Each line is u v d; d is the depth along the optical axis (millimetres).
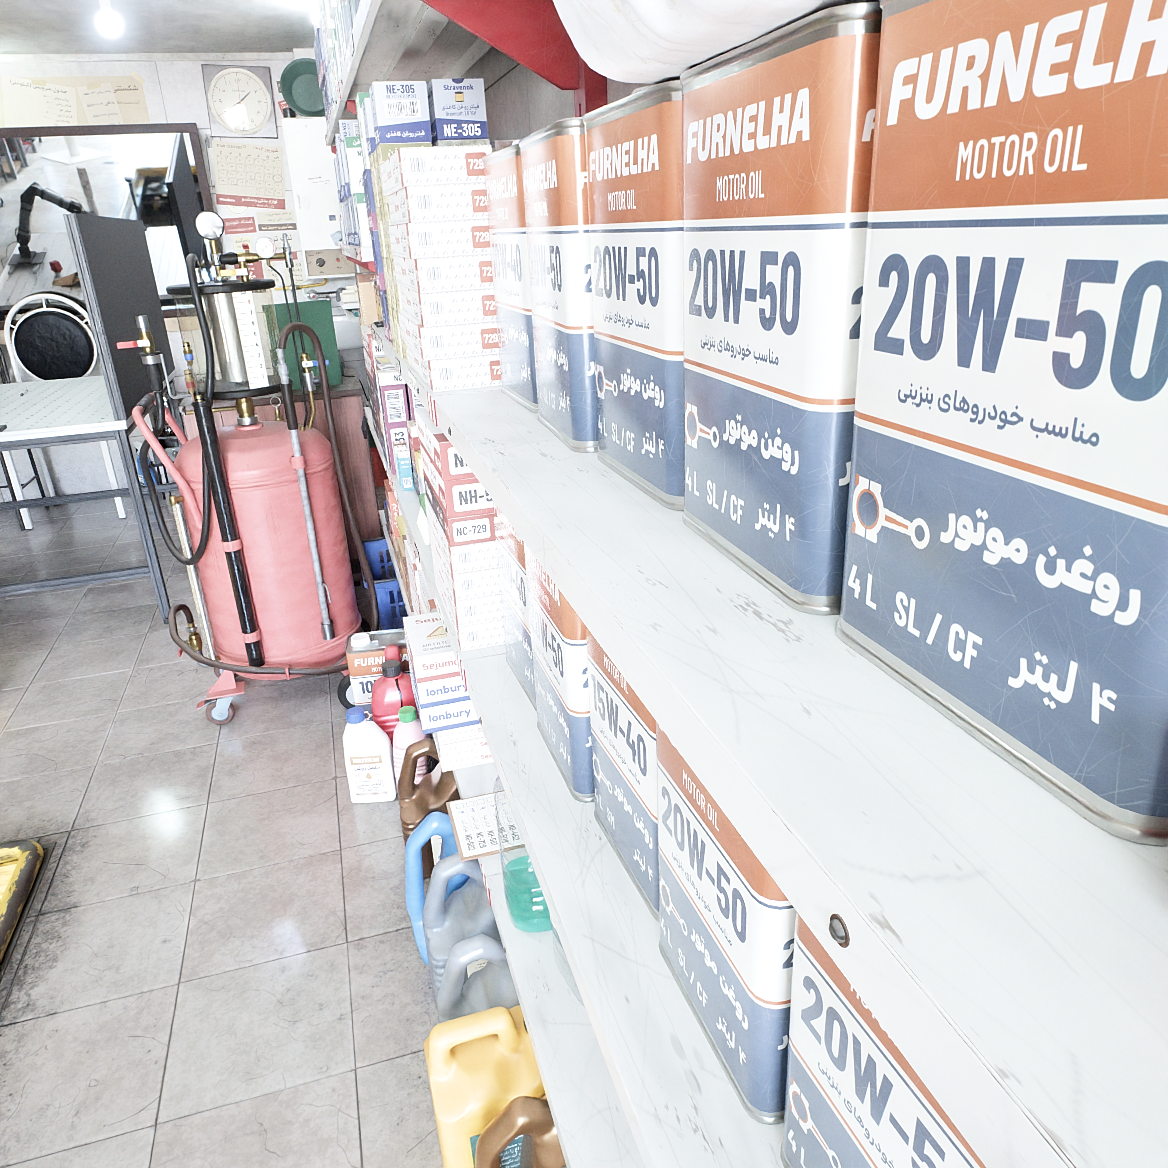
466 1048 1153
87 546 3951
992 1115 207
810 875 280
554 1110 989
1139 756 264
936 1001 223
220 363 2216
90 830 2019
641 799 726
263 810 2056
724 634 423
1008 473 294
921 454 335
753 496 472
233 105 4282
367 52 1491
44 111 4116
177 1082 1400
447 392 1090
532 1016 1107
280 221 4551
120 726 2451
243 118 4315
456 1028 1119
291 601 2304
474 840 1423
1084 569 270
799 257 391
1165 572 244
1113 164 239
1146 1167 182
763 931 515
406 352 1332
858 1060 437
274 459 2183
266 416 3143
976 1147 216
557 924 769
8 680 2750
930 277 315
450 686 1557
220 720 2421
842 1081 457
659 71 492
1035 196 266
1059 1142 188
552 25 965
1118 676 264
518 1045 1148
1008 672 308
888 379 347
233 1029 1489
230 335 2181
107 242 2945
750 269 437
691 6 372
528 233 830
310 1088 1379
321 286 4715
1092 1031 212
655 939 724
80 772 2246
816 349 392
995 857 270
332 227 4413
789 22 374
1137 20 226
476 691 1127
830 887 268
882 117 326
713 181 462
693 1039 634
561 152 682
